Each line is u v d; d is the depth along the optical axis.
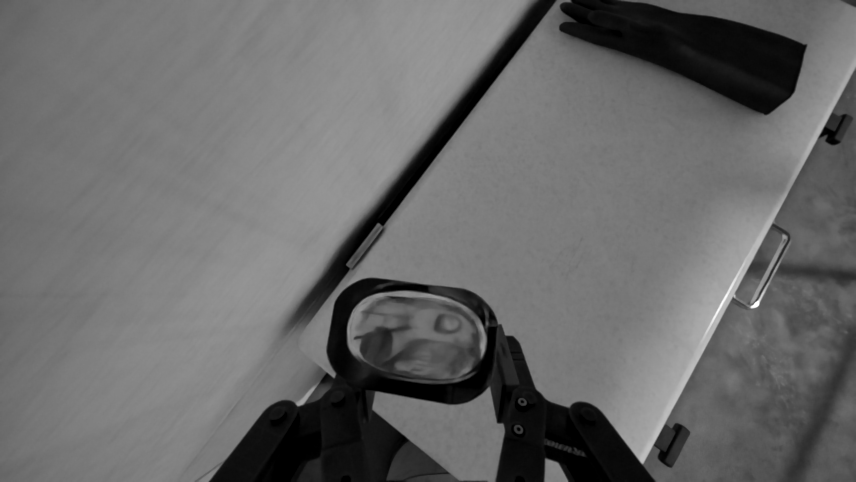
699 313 0.447
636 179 0.490
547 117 0.516
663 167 0.493
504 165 0.501
